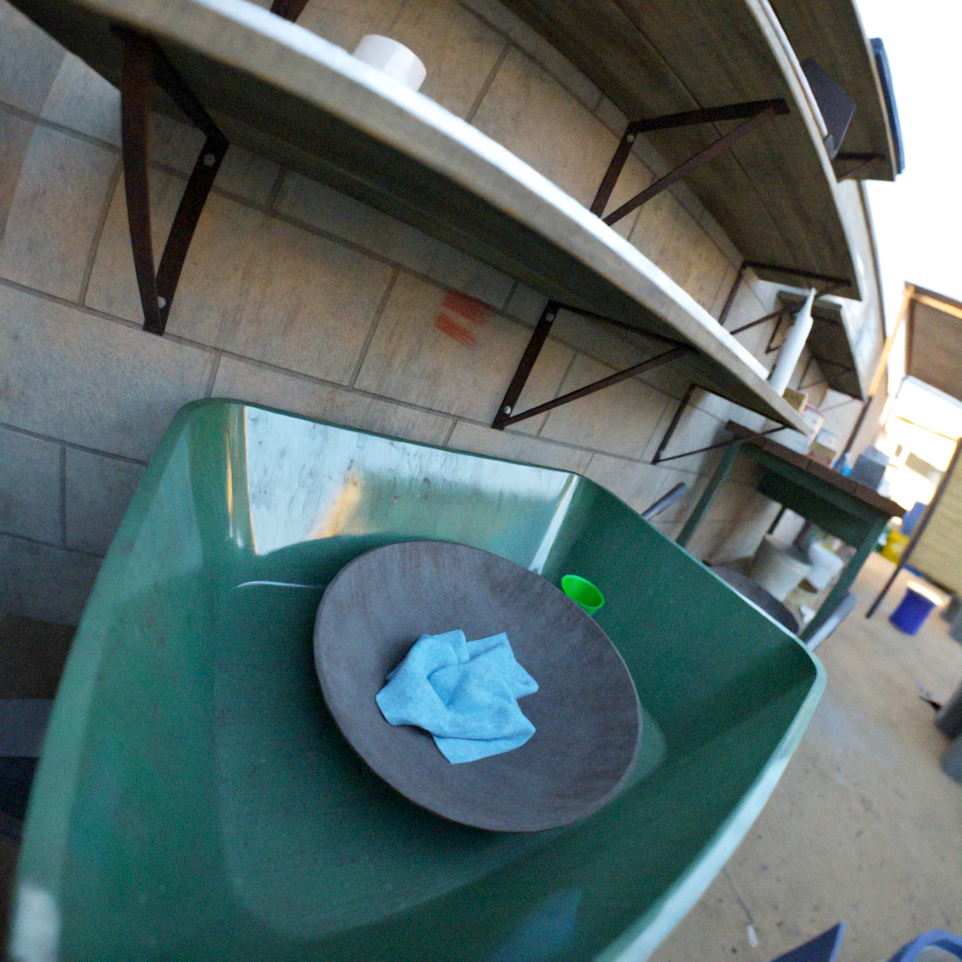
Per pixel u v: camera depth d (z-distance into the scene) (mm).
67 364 364
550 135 610
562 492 782
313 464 497
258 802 207
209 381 478
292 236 478
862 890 329
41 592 392
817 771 714
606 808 310
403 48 353
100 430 409
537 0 449
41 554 386
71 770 68
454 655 445
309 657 385
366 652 399
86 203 325
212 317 456
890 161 720
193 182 385
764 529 2199
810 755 780
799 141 477
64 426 379
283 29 173
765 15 326
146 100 170
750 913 329
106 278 367
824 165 493
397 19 431
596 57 529
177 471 299
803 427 805
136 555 186
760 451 1127
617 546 696
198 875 110
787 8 527
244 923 111
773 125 479
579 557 733
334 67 182
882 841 448
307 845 191
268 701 306
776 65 371
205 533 376
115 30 123
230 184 414
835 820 537
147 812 100
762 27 331
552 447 861
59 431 376
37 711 166
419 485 594
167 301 414
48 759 65
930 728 932
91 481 416
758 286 1112
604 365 857
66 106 271
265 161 426
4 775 115
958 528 1796
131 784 99
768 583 1399
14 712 152
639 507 1160
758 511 1944
